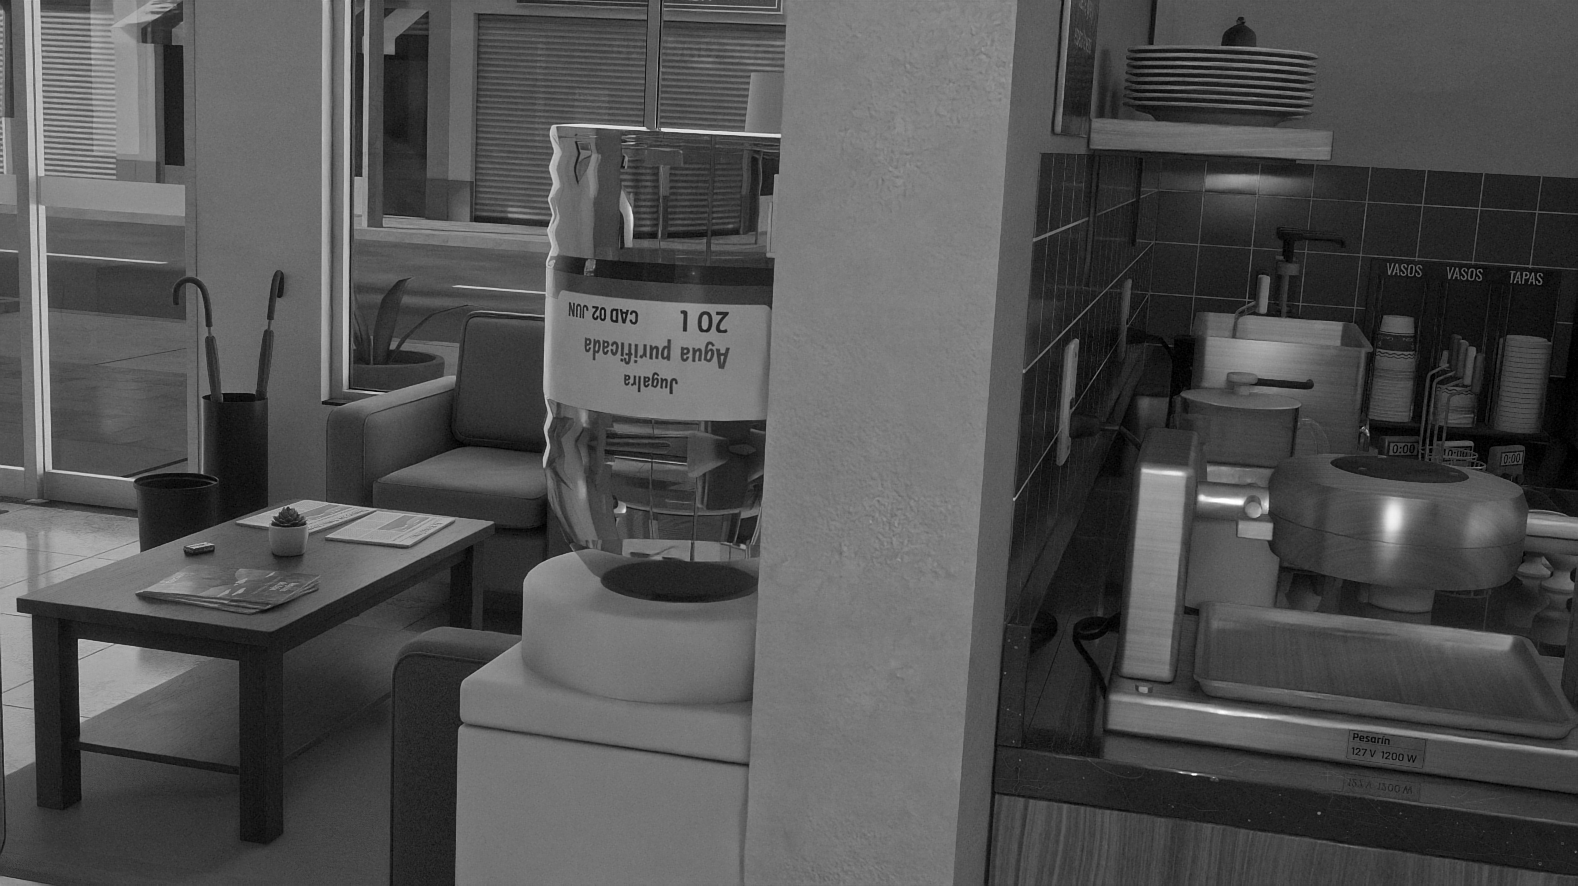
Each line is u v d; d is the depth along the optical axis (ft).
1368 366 10.317
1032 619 4.440
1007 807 4.462
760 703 3.923
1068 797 4.416
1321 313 10.699
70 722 10.982
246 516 13.179
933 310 3.678
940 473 3.731
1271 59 5.402
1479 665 4.951
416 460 16.033
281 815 10.775
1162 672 4.642
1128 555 4.623
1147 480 4.570
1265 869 4.317
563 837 5.088
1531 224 10.315
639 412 4.881
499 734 5.091
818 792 3.922
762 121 15.132
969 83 3.583
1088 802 4.405
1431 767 4.374
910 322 3.695
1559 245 10.295
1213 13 10.583
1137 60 5.691
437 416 16.371
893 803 3.881
